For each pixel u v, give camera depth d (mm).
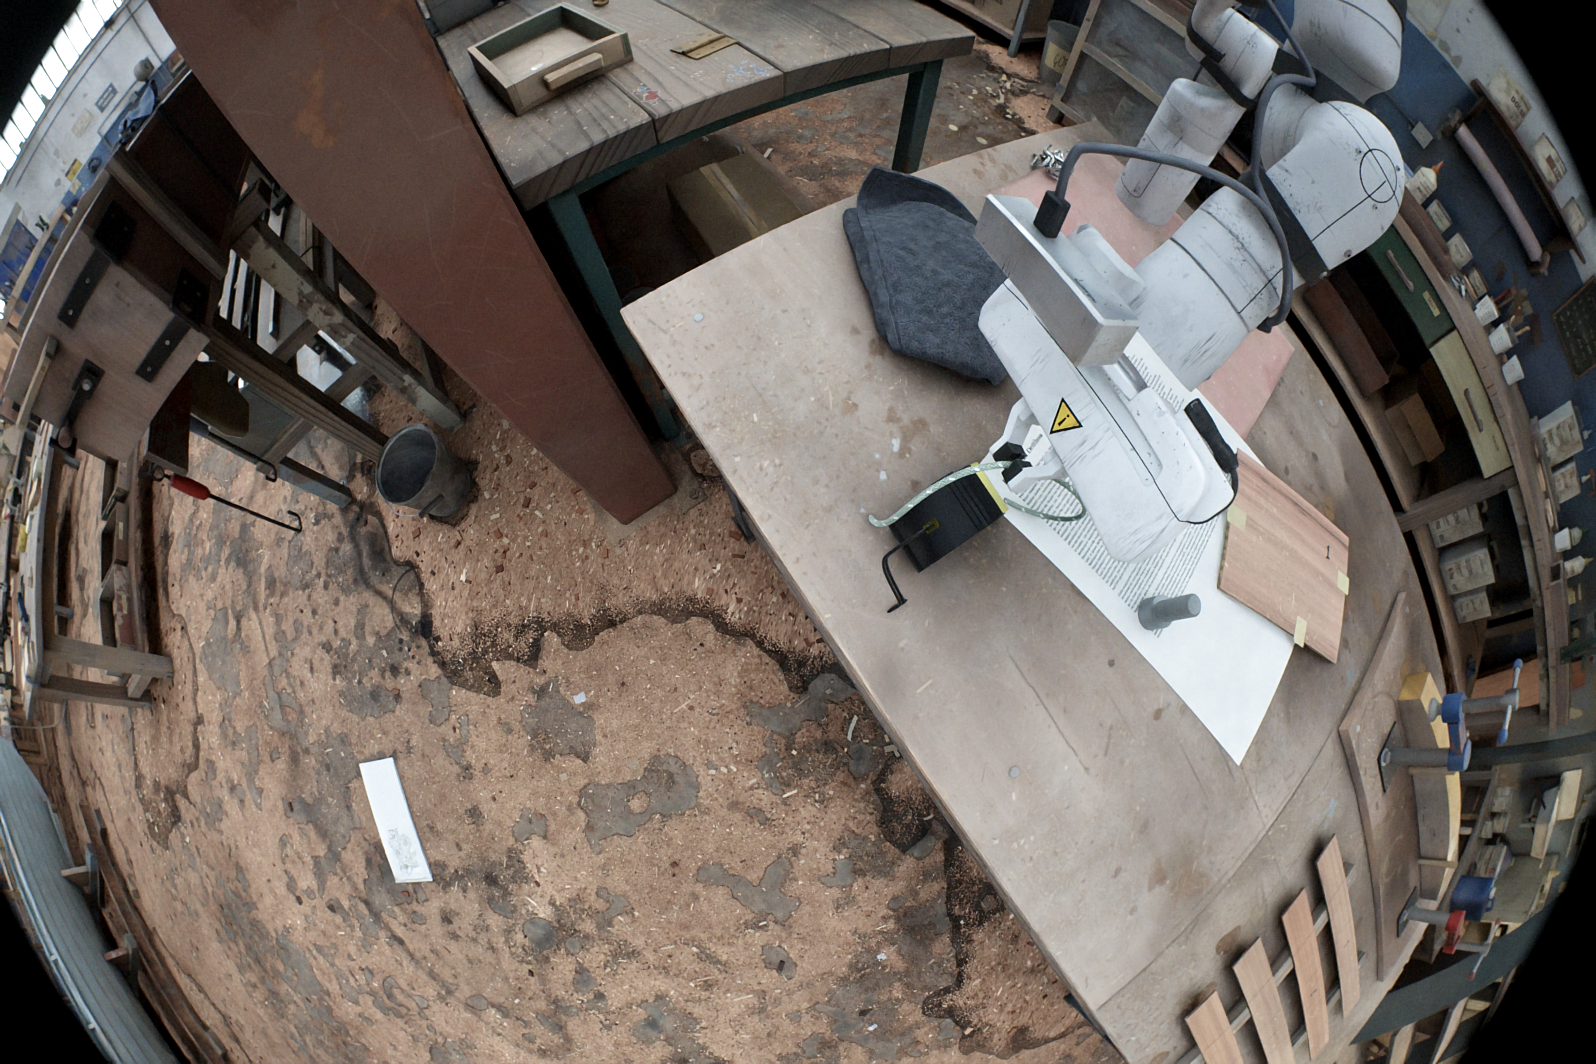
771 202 1135
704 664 1175
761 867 1048
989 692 396
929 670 402
